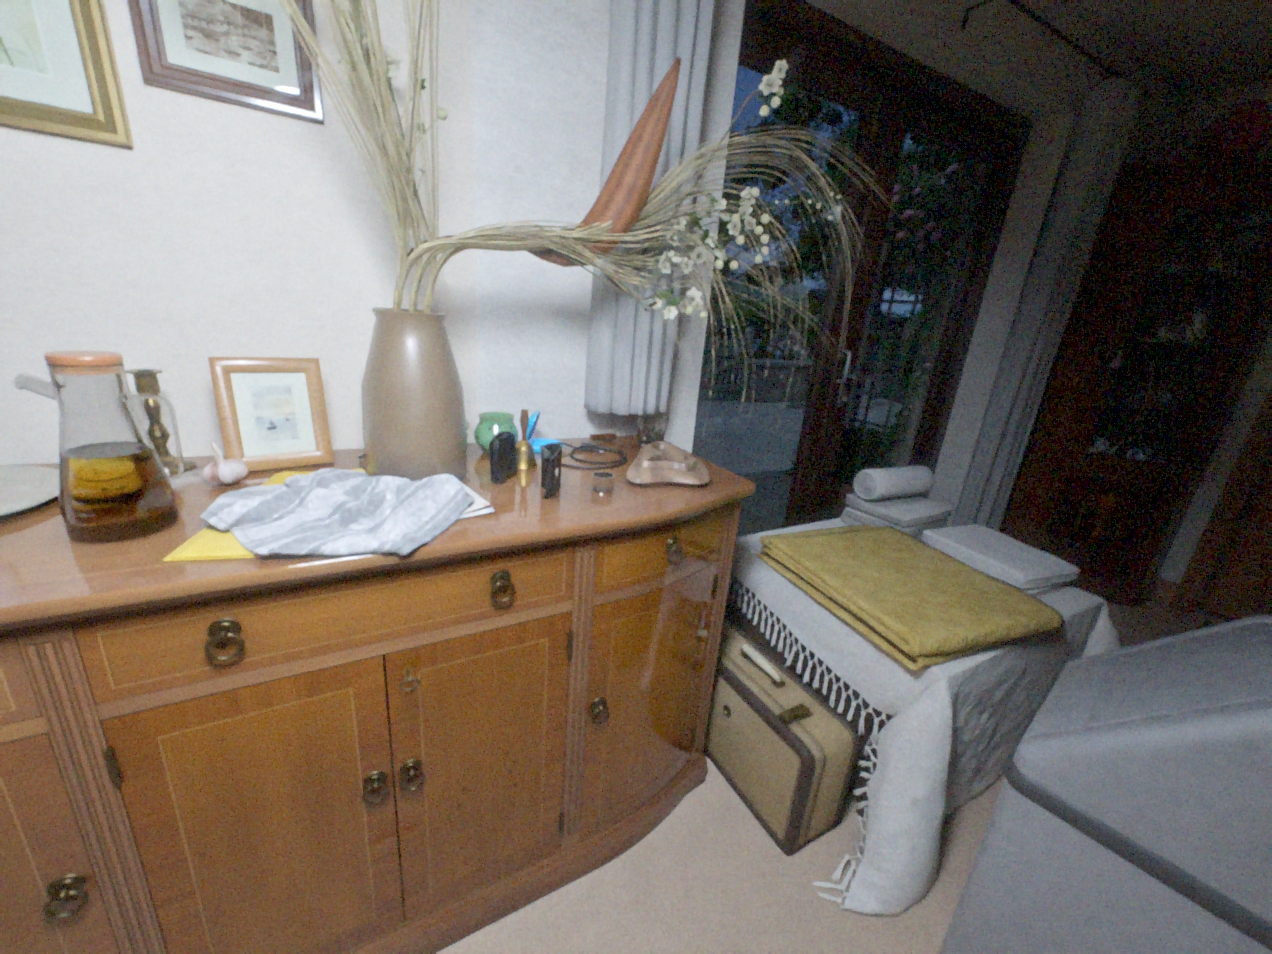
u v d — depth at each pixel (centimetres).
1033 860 70.2
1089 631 144.9
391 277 106.1
